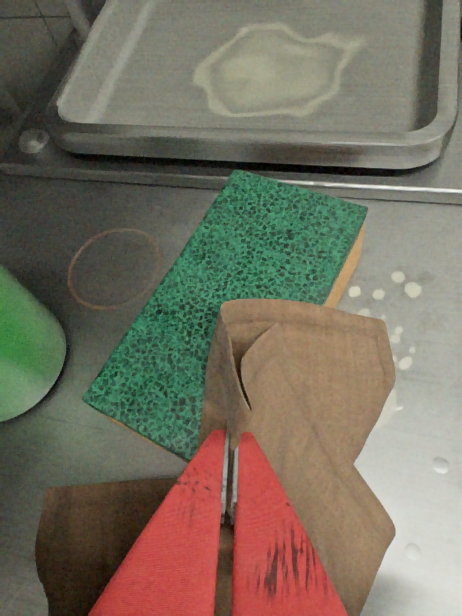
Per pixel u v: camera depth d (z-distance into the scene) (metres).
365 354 0.217
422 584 0.190
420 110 0.292
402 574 0.193
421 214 0.277
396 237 0.272
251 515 0.115
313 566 0.102
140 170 0.317
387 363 0.224
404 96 0.307
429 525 0.200
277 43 0.356
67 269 0.300
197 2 0.402
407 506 0.204
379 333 0.229
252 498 0.120
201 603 0.093
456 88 0.266
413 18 0.344
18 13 0.740
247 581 0.098
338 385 0.203
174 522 0.111
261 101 0.328
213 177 0.303
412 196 0.276
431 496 0.205
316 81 0.328
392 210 0.282
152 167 0.316
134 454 0.235
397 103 0.305
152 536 0.107
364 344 0.219
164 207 0.313
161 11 0.404
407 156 0.258
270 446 0.170
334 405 0.199
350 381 0.207
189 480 0.125
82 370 0.263
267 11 0.379
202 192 0.314
